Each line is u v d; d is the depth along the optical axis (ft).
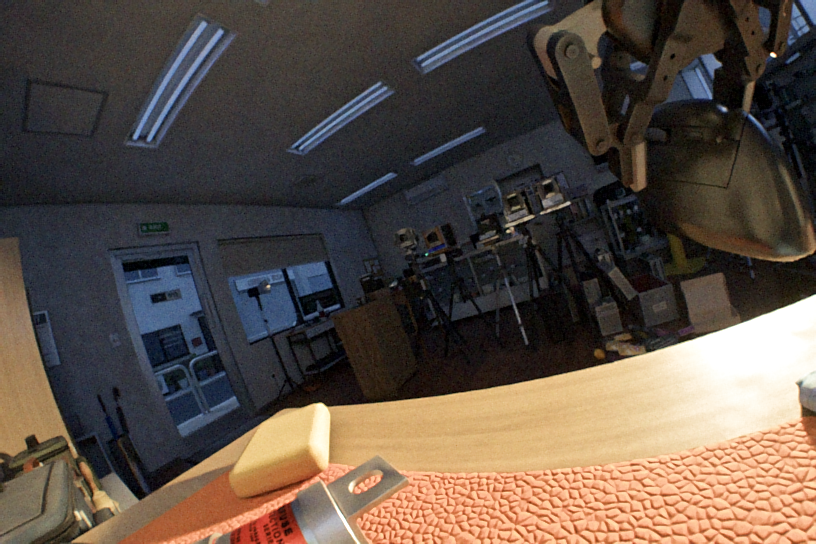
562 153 14.486
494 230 8.284
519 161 15.447
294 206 14.342
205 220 9.740
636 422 0.365
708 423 0.286
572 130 0.403
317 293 14.523
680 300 6.053
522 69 8.631
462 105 10.155
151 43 3.349
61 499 0.493
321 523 0.232
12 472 1.045
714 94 0.370
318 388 10.561
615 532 0.211
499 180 16.494
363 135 10.042
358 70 6.551
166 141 5.853
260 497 0.462
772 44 0.232
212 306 9.319
